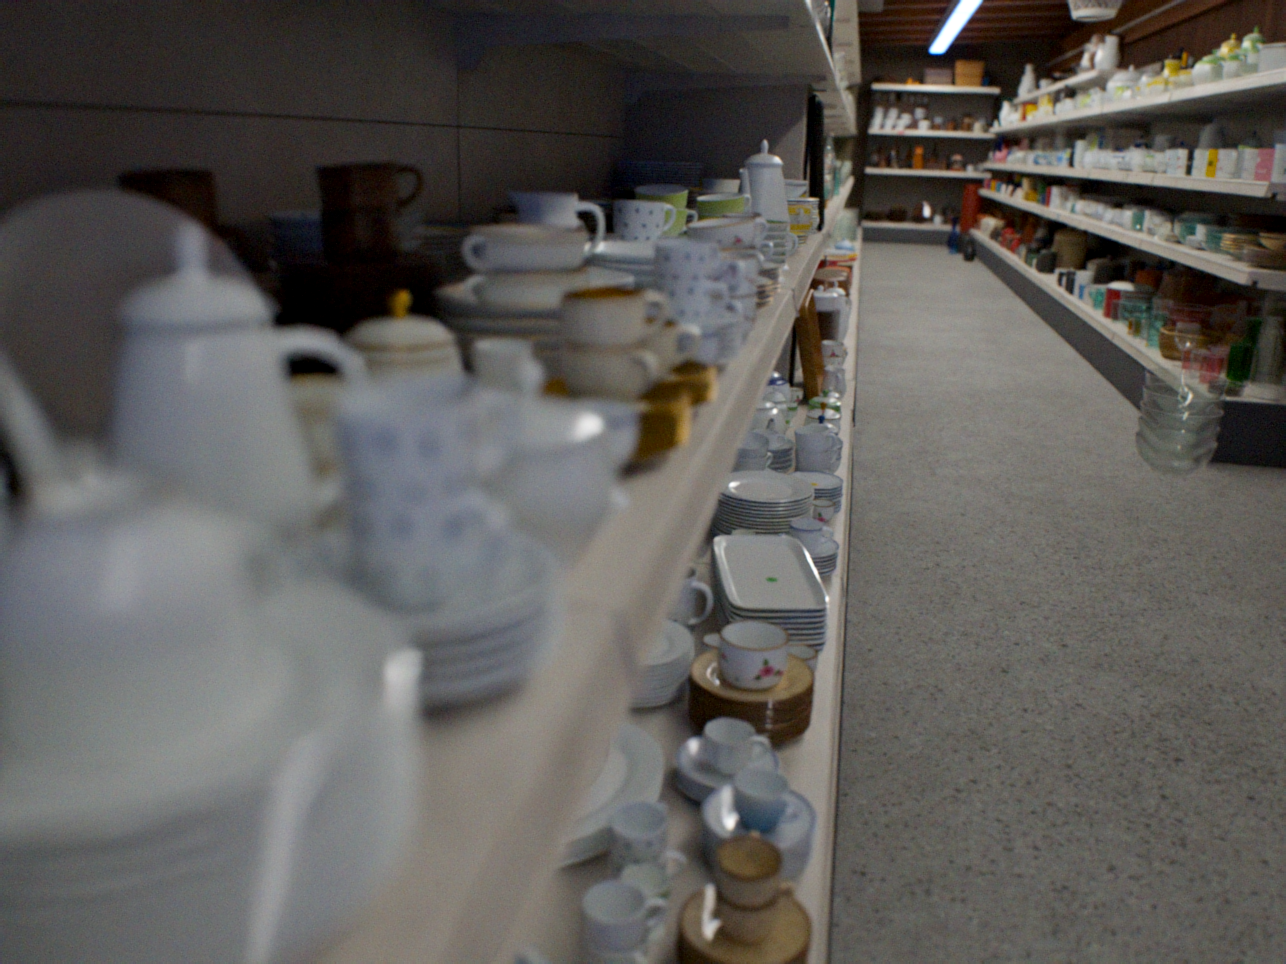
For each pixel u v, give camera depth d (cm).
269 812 26.6
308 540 50.1
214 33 110.2
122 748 27.7
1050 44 1085.1
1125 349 429.4
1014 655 198.2
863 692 183.3
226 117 114.0
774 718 132.2
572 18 170.9
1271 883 135.4
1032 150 888.1
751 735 124.0
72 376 60.6
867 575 234.2
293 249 111.5
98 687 27.1
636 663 53.3
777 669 134.4
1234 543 260.2
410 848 34.3
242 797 26.1
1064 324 554.5
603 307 71.7
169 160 105.1
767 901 92.7
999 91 1107.5
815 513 209.4
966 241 947.0
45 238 60.2
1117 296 480.1
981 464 321.4
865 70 1126.9
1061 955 122.7
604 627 50.7
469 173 187.2
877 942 124.5
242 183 118.3
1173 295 451.4
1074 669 193.2
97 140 94.6
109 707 27.3
